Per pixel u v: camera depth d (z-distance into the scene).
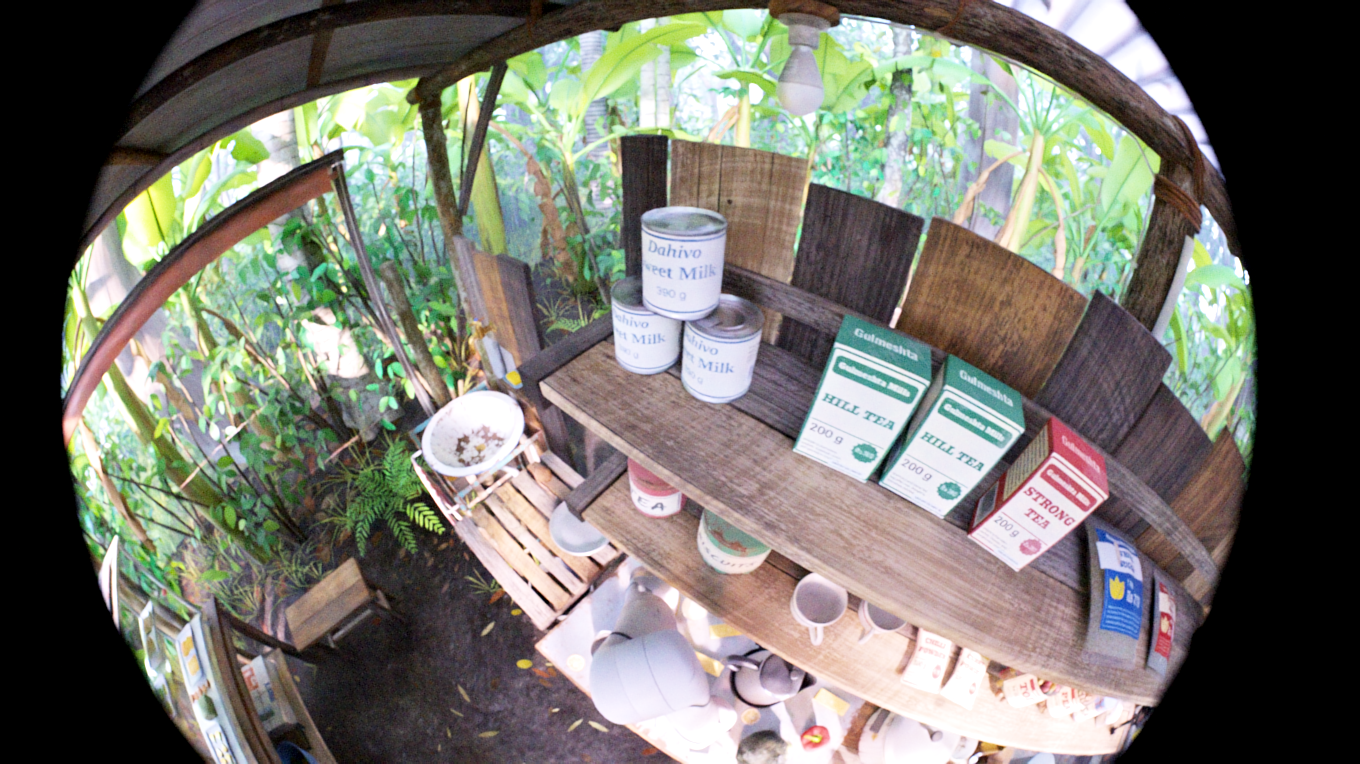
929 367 0.217
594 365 0.411
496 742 0.965
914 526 0.252
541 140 2.178
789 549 0.253
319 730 0.639
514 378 1.237
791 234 0.354
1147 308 0.130
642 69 2.480
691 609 0.835
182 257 0.347
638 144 0.360
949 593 0.200
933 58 1.380
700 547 0.515
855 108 9.245
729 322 0.333
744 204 0.369
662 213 0.321
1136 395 0.138
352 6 0.194
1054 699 0.154
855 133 10.554
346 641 1.150
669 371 0.405
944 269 0.265
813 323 0.381
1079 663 0.090
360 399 1.835
